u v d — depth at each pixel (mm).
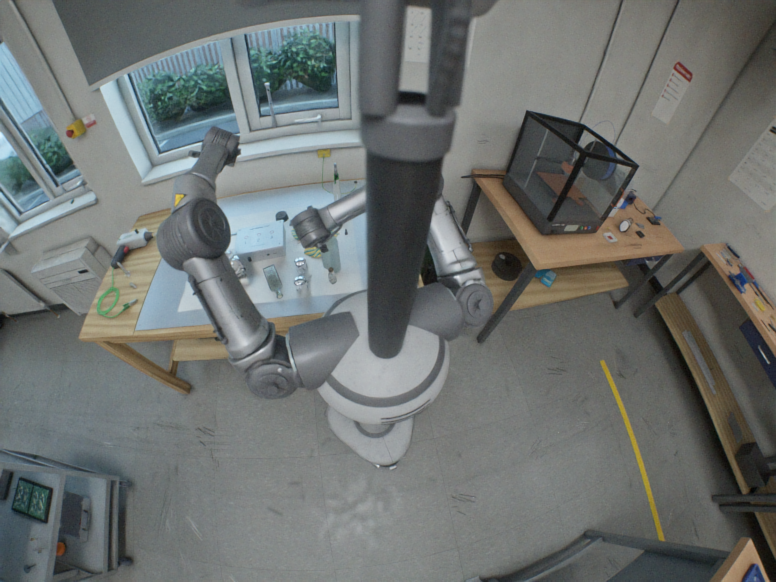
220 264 322
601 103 1006
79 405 1097
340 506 1028
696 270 1394
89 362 1307
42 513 377
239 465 1105
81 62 456
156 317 736
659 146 1210
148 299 777
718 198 1075
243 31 637
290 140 1138
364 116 128
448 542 913
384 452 991
